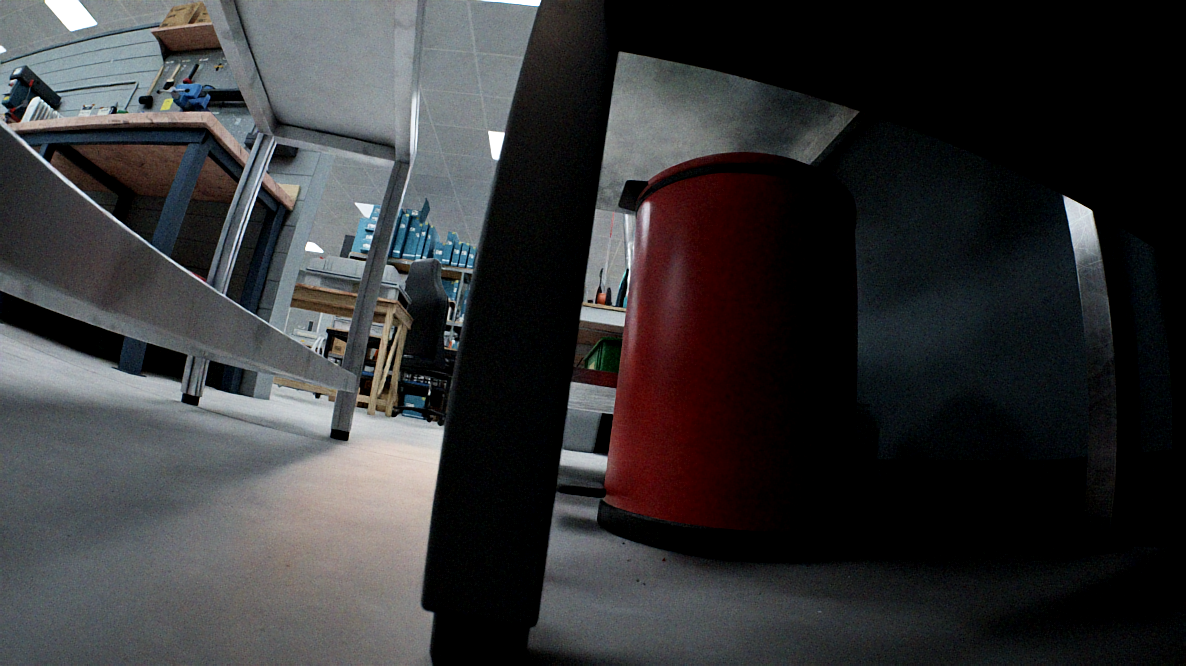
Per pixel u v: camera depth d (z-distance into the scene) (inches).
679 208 20.12
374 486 19.85
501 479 6.16
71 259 4.62
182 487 10.87
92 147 57.54
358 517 13.72
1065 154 8.56
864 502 32.12
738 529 15.55
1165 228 9.24
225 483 13.02
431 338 152.31
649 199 22.13
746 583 12.33
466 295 246.26
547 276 6.86
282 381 121.42
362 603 7.44
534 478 6.20
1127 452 11.92
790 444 16.22
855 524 24.93
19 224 3.39
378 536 12.15
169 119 51.68
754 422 16.44
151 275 7.03
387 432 61.99
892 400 31.47
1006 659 5.63
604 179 58.61
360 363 38.88
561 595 10.08
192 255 76.74
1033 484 17.89
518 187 7.14
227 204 79.69
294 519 11.57
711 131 46.19
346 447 32.96
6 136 2.80
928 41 7.19
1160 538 9.70
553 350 6.62
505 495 6.12
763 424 16.38
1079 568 10.26
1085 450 15.17
